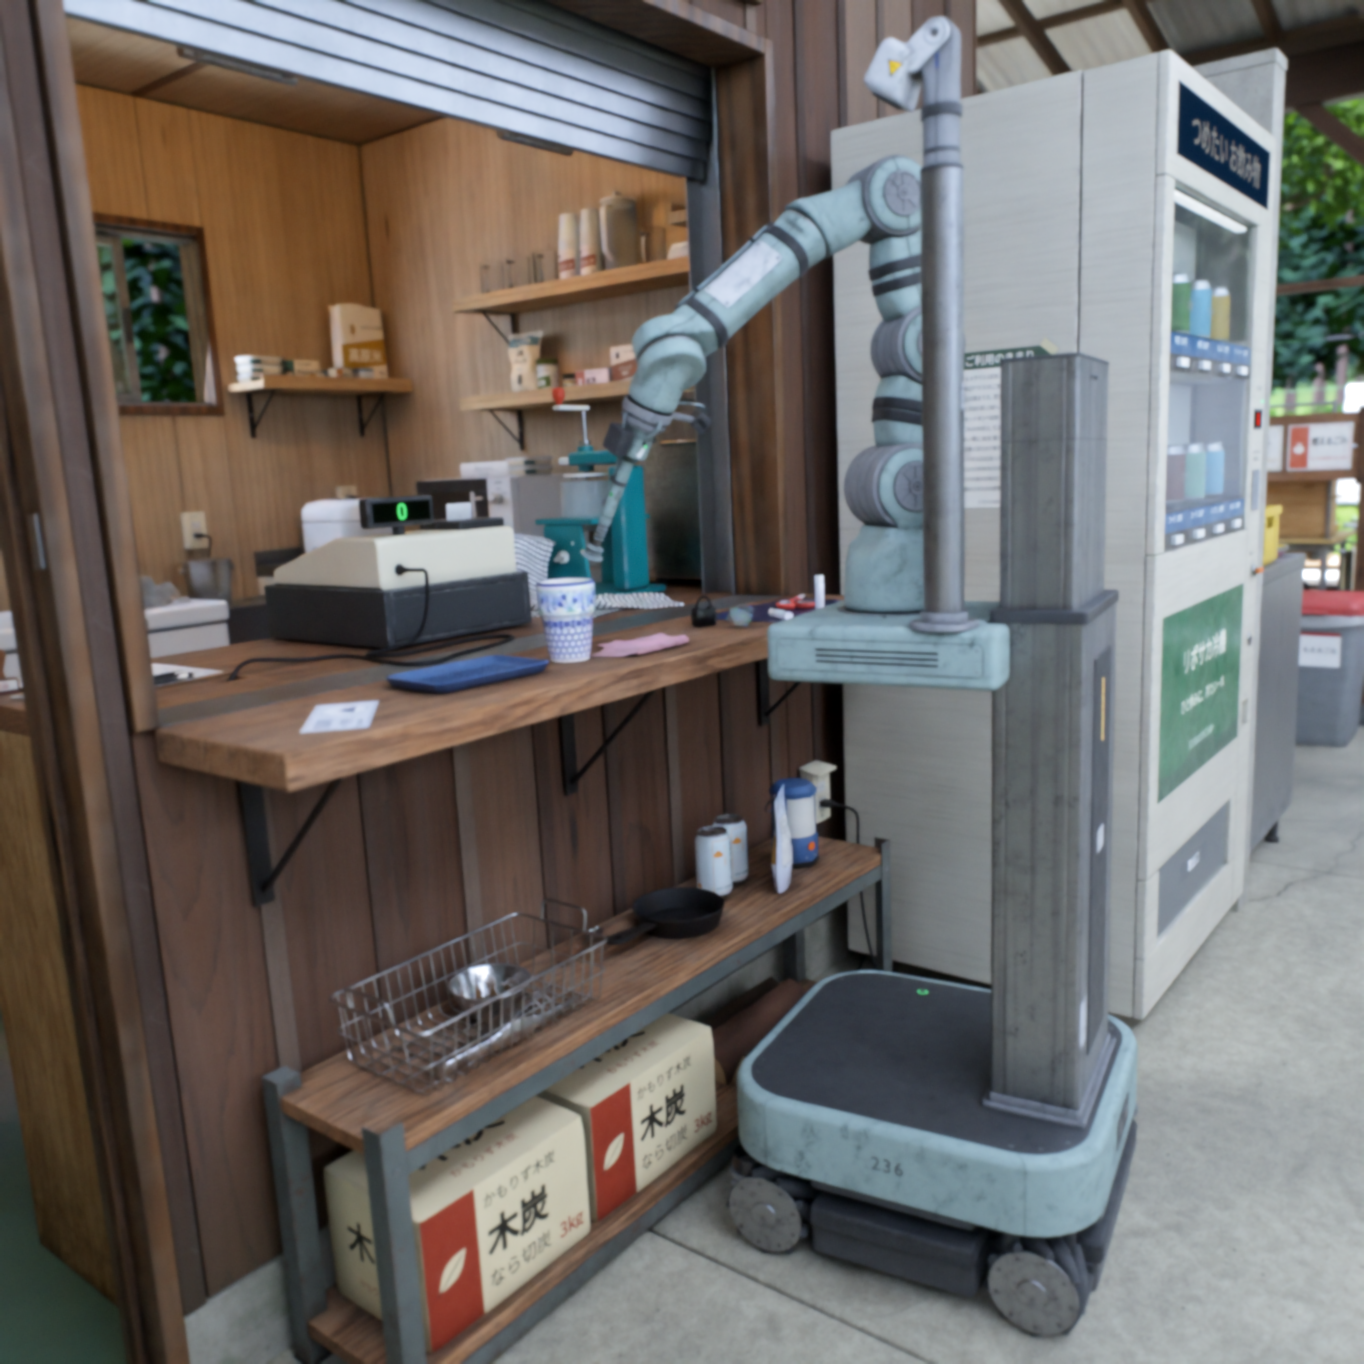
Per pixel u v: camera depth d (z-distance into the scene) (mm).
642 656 1737
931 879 2501
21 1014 1742
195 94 3688
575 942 1954
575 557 2516
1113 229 2048
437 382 4283
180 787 1430
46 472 1263
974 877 2437
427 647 1904
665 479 2686
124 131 3647
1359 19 5029
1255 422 2606
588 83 2104
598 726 2031
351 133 4180
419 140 4123
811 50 2388
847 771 2585
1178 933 2427
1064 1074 1598
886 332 1642
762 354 2358
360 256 4363
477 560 2078
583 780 2011
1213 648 2471
